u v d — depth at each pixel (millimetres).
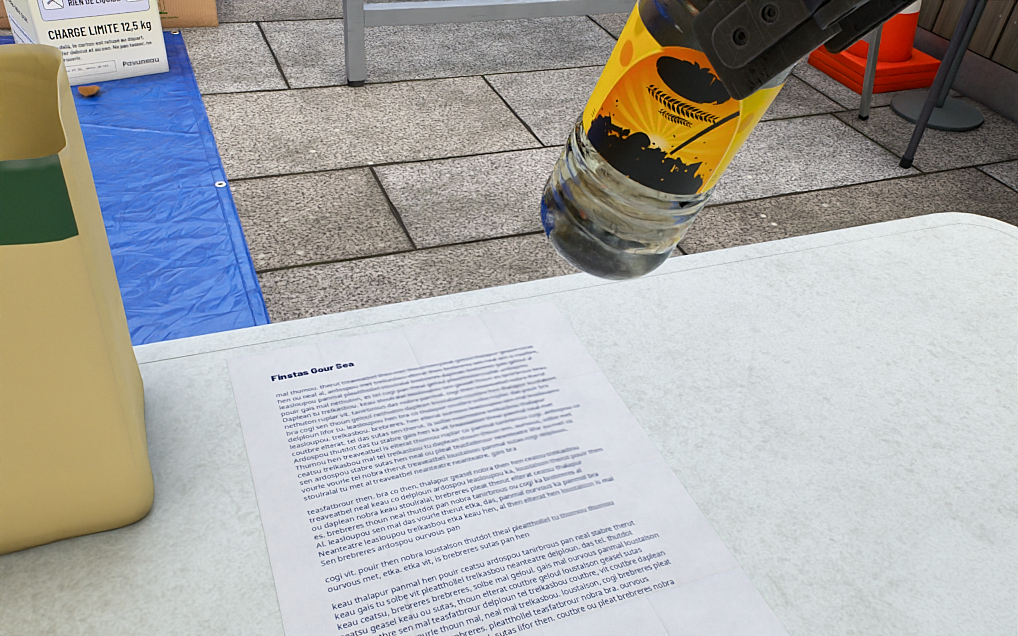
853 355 571
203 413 485
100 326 357
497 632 392
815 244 677
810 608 416
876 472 490
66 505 402
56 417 373
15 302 338
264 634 384
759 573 429
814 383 546
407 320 564
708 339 573
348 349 537
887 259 667
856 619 414
